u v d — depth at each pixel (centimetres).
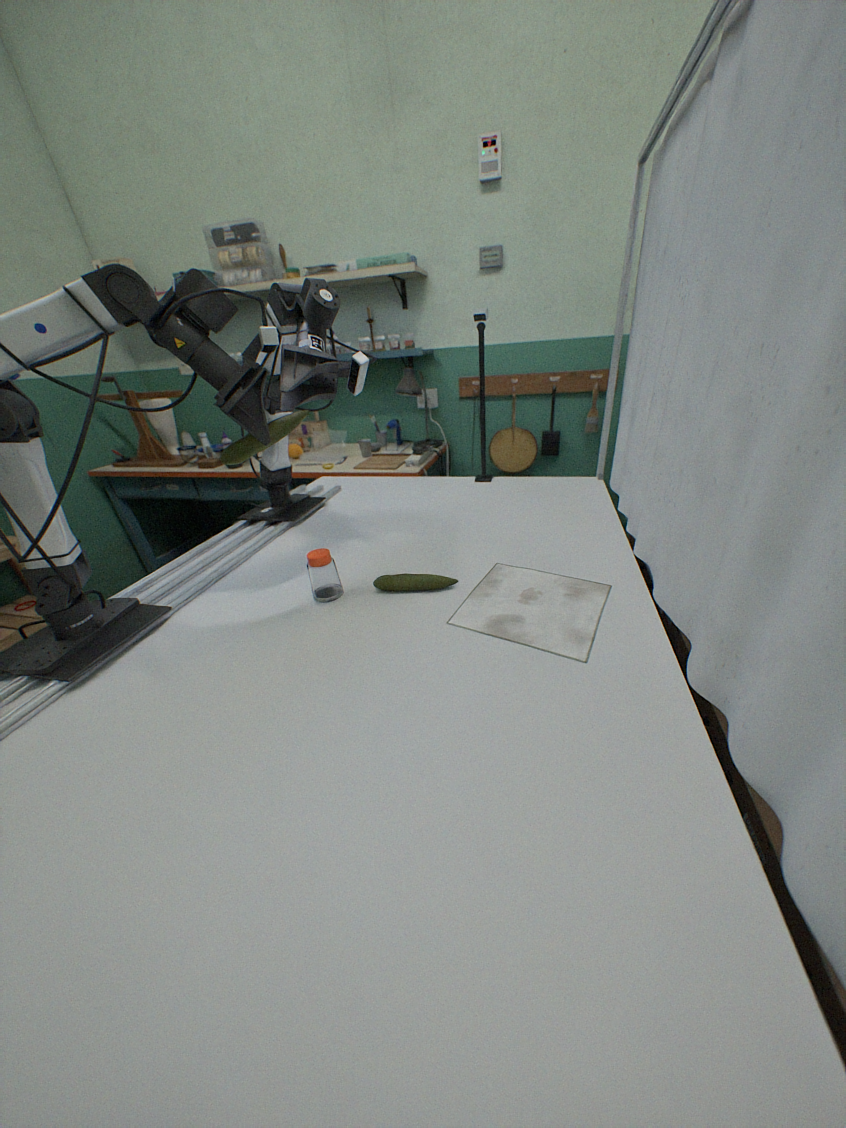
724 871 35.6
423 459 168.9
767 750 39.2
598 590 76.0
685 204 72.1
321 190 164.2
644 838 38.3
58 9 155.2
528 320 169.7
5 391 54.7
